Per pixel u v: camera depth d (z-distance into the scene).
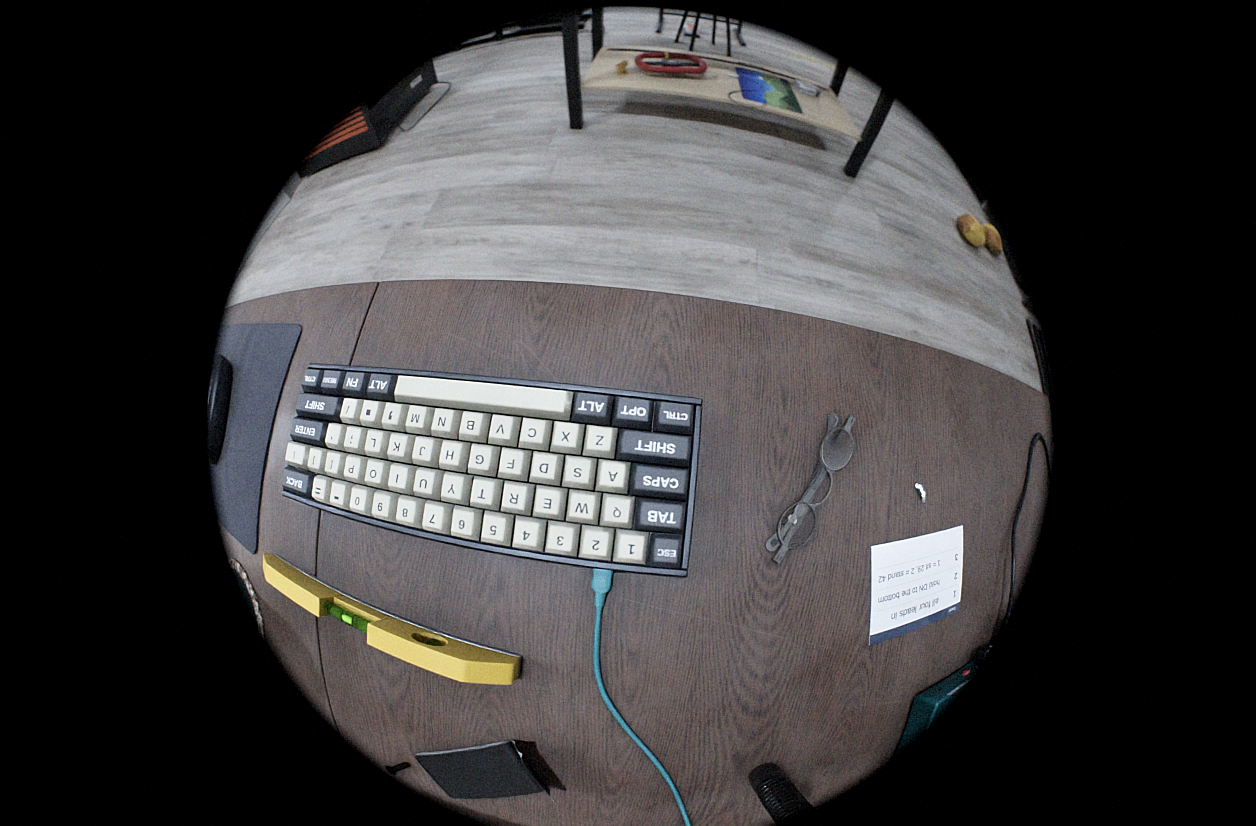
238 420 0.261
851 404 0.280
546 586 0.246
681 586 0.248
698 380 0.281
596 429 0.236
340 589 0.237
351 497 0.222
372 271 1.148
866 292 1.163
